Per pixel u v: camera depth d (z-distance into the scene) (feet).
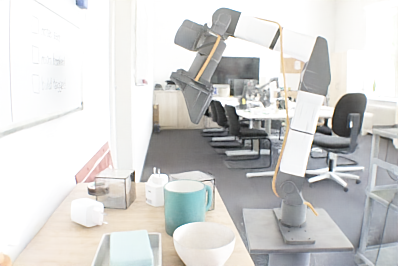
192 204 1.894
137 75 9.789
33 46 1.902
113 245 1.498
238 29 2.362
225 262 1.662
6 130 1.530
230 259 1.693
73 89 2.862
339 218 8.044
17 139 1.785
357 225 7.562
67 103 2.677
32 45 1.885
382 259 4.962
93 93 3.921
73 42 2.824
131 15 7.977
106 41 4.768
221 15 2.355
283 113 12.325
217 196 2.697
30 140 1.981
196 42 2.488
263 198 9.694
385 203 4.600
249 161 14.388
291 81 26.331
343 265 5.805
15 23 1.629
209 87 2.401
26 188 1.890
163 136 20.965
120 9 7.882
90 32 3.685
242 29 2.357
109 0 4.830
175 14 24.536
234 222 7.987
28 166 1.937
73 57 2.840
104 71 4.653
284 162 2.434
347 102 9.689
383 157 14.891
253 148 16.030
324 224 2.583
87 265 1.589
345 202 9.168
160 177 2.487
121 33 7.969
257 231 2.495
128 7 7.898
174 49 24.903
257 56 25.723
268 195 9.955
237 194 10.077
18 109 1.709
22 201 1.819
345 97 9.633
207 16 24.837
